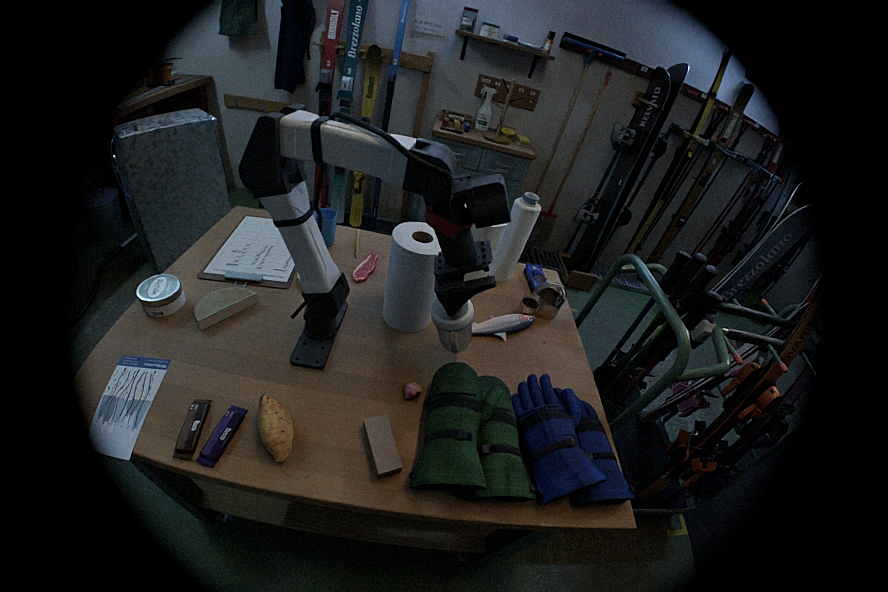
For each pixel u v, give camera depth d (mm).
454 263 539
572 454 546
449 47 1885
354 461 541
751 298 2696
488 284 525
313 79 2028
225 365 614
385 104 1983
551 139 2219
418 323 771
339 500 490
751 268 742
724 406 899
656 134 1854
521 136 2008
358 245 1002
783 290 2925
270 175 452
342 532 901
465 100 2088
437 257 590
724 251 2473
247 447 515
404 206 2569
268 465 502
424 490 530
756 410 790
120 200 1959
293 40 1790
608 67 1889
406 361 718
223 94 2081
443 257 575
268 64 1961
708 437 924
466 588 995
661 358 770
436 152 437
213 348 635
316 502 493
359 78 2022
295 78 1943
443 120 1917
